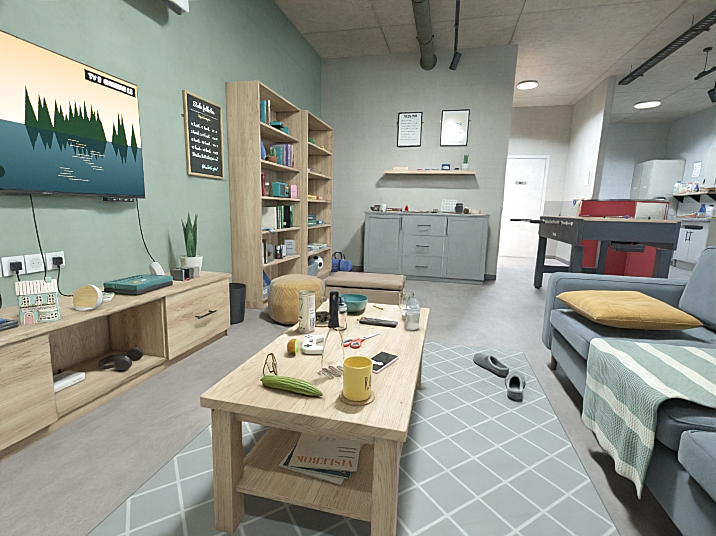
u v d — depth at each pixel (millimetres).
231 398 965
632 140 8384
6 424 1297
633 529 1109
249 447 1411
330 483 1055
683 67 5137
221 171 3029
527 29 4151
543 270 4476
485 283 4759
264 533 1047
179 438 1464
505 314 3351
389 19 4003
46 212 1756
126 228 2190
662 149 8278
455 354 2372
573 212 6560
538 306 3672
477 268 4596
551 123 7095
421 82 4847
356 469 1092
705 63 4995
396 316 1738
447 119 4827
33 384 1371
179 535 1036
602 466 1376
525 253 7570
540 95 6463
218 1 2885
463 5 3697
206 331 2344
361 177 5232
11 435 1315
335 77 5102
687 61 4937
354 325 1587
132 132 2099
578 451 1457
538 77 5608
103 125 1926
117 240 2136
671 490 981
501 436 1525
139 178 2165
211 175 2892
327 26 4198
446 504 1167
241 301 2863
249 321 2941
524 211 7451
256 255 3206
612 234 3108
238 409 946
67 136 1753
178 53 2508
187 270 2275
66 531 1050
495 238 4927
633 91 6156
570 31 4179
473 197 4913
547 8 3722
